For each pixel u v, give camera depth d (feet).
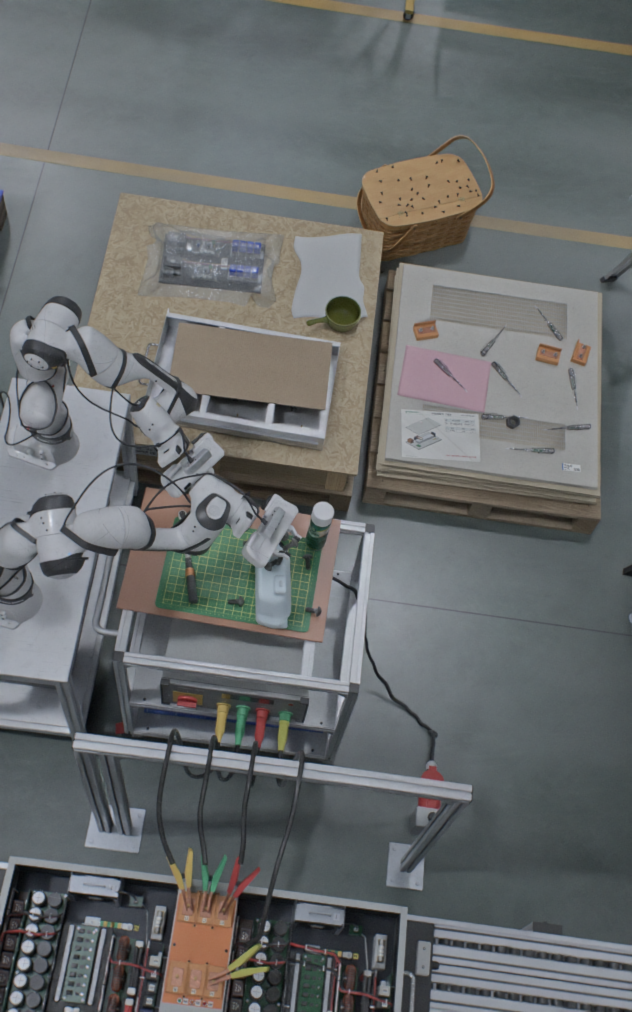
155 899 10.224
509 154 18.191
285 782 11.241
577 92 18.951
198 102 18.084
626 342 16.709
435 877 13.008
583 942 10.517
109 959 9.691
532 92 18.860
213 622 11.194
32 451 12.288
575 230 17.594
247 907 10.263
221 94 18.208
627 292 17.135
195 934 9.678
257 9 19.148
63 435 12.093
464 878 13.033
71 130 17.575
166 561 11.434
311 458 14.205
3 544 9.865
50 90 17.903
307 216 17.242
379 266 15.682
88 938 9.763
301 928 10.226
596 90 19.011
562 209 17.767
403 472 14.684
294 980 9.791
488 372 15.213
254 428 14.040
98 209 16.931
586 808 13.528
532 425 14.903
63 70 18.119
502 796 13.497
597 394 15.220
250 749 13.018
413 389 14.980
